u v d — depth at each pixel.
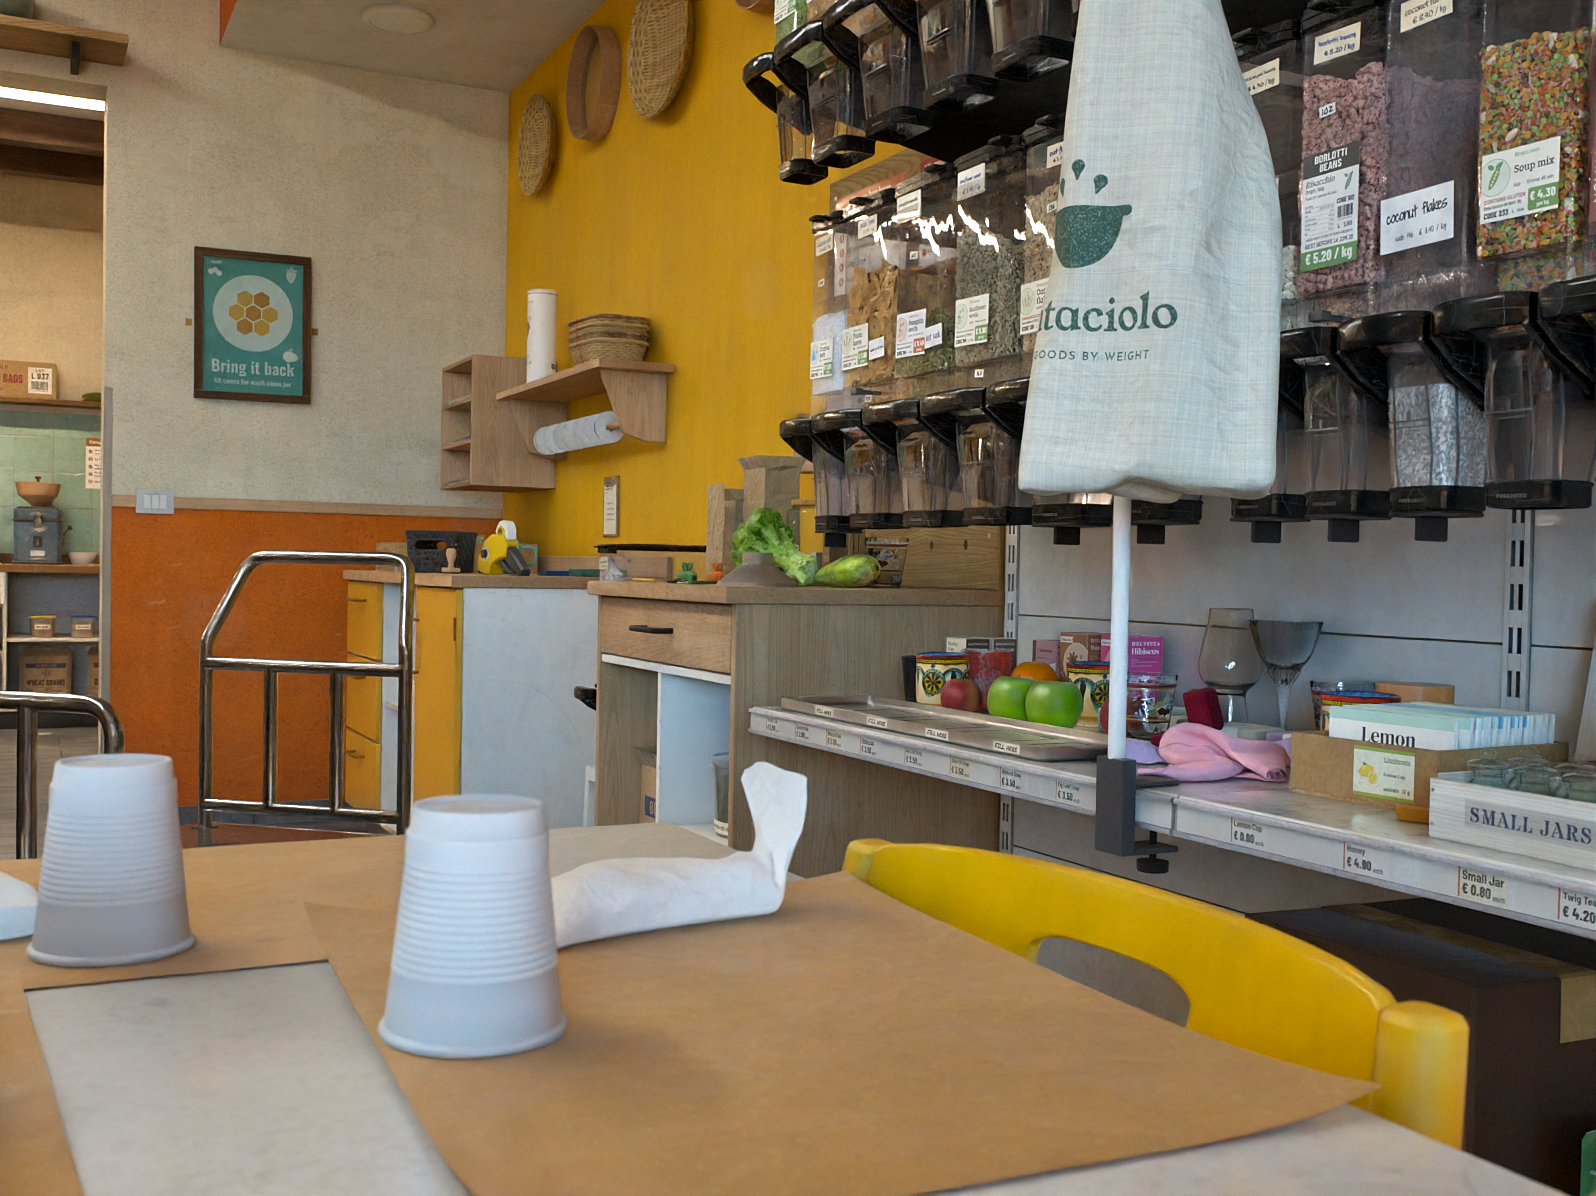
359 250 5.439
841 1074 0.537
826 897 0.826
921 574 2.977
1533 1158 1.363
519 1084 0.519
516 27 4.969
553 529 5.149
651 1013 0.605
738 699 2.518
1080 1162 0.462
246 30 5.046
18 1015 0.585
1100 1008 0.629
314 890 0.824
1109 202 1.314
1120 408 1.306
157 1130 0.478
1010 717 2.143
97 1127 0.479
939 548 2.919
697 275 4.056
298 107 5.331
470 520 5.646
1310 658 2.024
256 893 0.816
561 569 5.005
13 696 2.577
